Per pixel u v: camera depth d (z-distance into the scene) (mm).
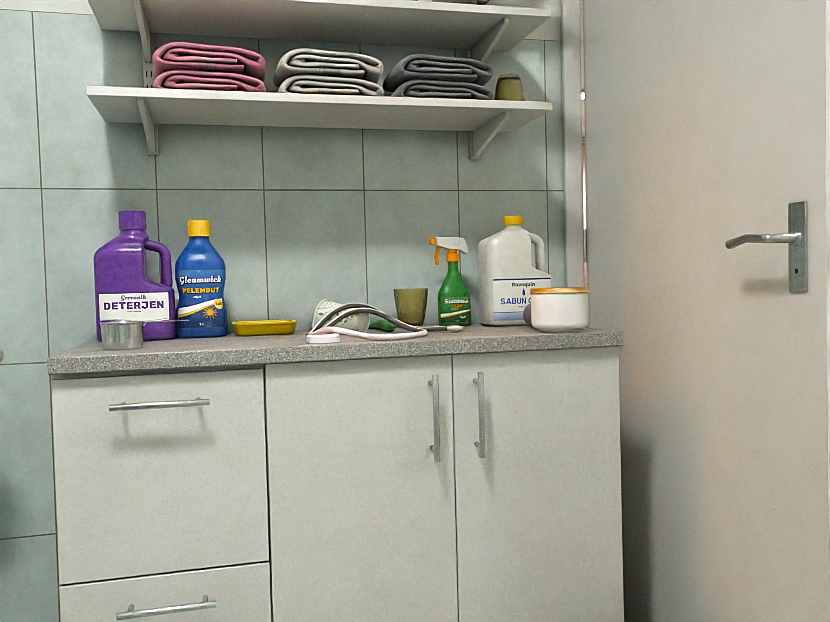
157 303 1714
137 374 1422
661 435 1777
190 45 1639
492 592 1585
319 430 1488
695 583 1662
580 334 1597
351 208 1976
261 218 1922
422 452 1540
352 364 1500
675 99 1672
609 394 1636
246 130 1907
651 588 1848
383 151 1992
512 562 1593
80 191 1820
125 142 1840
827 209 1253
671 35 1681
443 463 1551
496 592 1587
